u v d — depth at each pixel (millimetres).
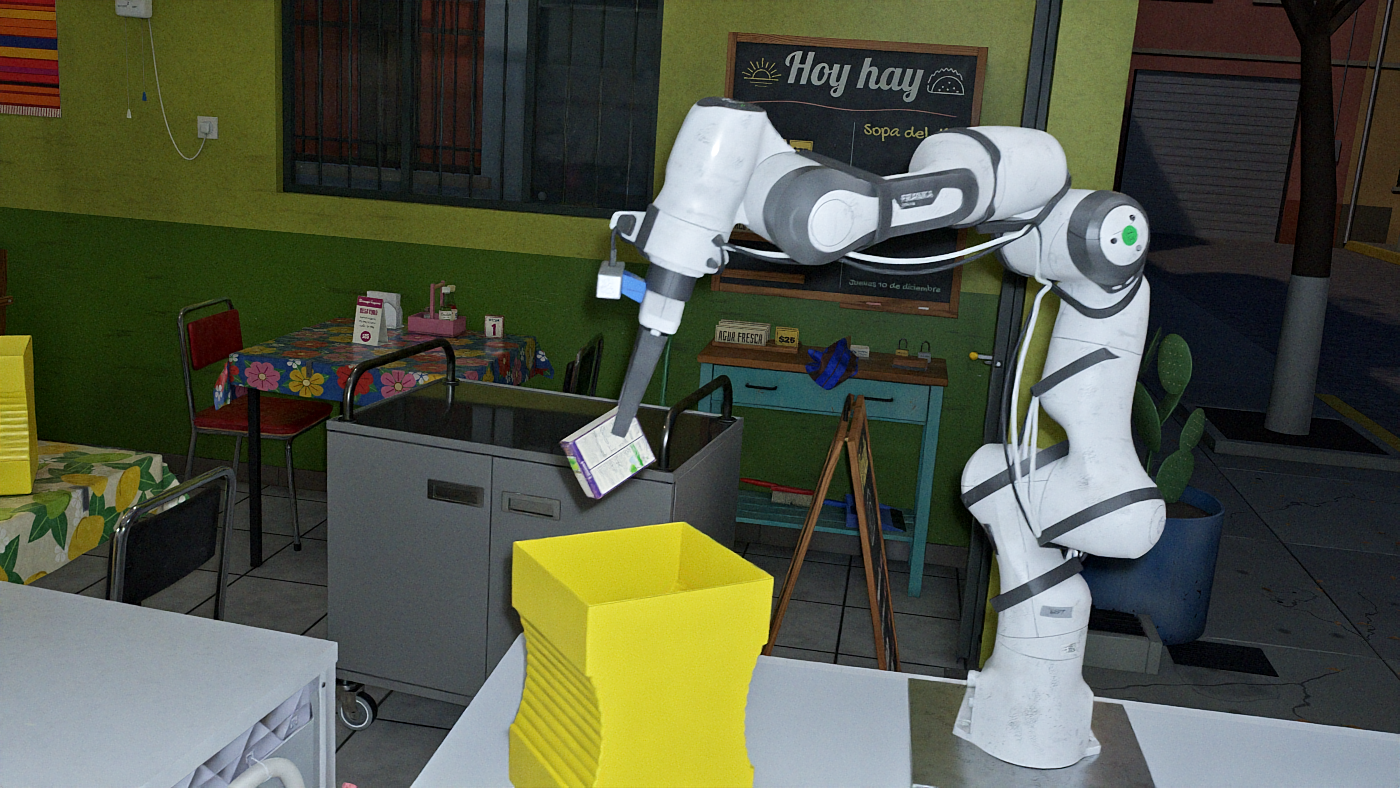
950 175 1337
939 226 1353
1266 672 3997
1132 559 4098
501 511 2971
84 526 2710
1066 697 1572
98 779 1380
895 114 4421
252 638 1751
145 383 5165
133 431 5222
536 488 2931
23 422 2616
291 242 4926
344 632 3176
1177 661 4034
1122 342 1504
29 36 4919
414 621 3107
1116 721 1712
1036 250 1476
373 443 3039
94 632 1737
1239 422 7262
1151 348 4303
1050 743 1572
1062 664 1558
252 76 4808
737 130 1277
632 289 1343
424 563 3064
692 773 1355
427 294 4879
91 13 4861
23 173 5054
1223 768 1626
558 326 4819
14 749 1428
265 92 4813
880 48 4374
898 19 4376
